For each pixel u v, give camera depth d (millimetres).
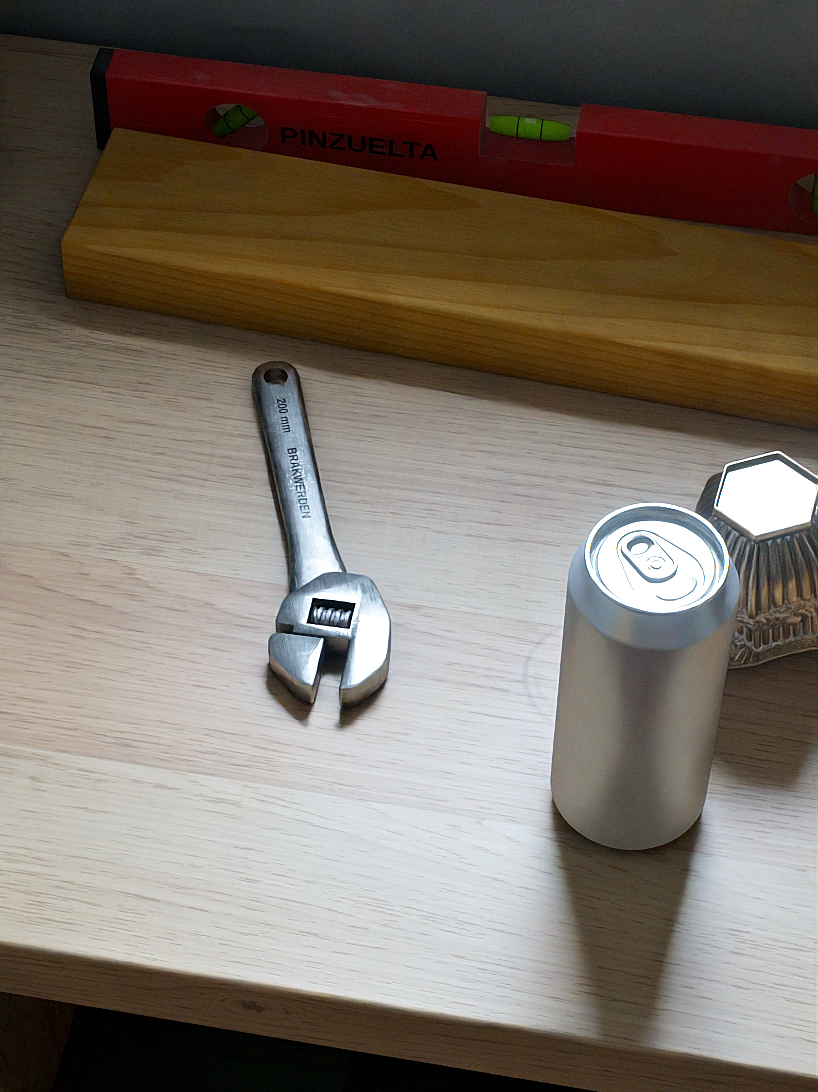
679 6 1388
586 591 1018
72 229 1306
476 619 1201
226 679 1177
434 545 1228
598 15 1402
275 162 1339
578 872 1114
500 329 1274
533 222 1313
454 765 1149
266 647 1189
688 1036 1065
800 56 1398
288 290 1288
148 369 1299
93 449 1264
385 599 1208
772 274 1292
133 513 1239
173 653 1186
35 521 1235
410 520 1238
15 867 1113
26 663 1182
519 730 1161
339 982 1079
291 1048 1892
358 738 1157
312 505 1230
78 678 1177
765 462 1135
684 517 1035
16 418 1277
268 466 1259
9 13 1473
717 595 1013
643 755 1060
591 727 1059
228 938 1092
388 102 1349
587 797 1094
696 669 1025
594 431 1276
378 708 1168
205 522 1236
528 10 1407
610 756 1065
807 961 1088
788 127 1340
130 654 1186
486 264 1294
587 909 1103
